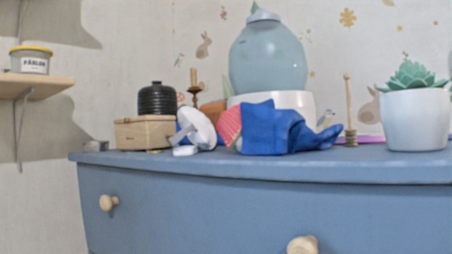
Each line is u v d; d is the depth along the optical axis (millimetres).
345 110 650
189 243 389
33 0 593
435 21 501
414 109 234
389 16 567
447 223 192
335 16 651
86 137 724
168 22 1005
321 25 676
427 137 231
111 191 522
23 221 556
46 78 443
